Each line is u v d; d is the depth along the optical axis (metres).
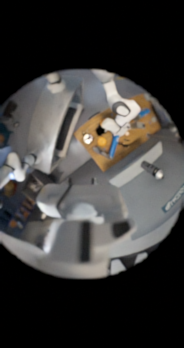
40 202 0.099
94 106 0.944
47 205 0.097
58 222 0.063
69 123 0.941
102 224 0.061
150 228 0.130
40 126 0.485
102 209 0.099
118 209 0.097
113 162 0.704
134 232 0.177
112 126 0.356
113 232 0.051
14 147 1.384
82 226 0.055
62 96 0.329
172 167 0.166
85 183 0.908
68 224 0.058
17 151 1.467
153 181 0.266
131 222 0.058
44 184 1.031
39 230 0.720
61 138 1.086
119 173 0.390
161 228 0.086
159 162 0.278
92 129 0.539
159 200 0.176
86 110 1.010
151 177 0.292
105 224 0.061
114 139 0.529
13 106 0.561
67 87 0.267
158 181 0.234
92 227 0.057
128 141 0.562
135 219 0.224
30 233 0.799
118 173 0.397
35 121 0.448
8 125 0.938
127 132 0.485
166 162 0.221
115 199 0.114
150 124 0.387
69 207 0.107
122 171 0.381
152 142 0.422
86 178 0.995
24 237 0.797
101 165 0.731
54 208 0.099
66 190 0.136
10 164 0.277
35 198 1.412
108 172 0.704
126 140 0.538
